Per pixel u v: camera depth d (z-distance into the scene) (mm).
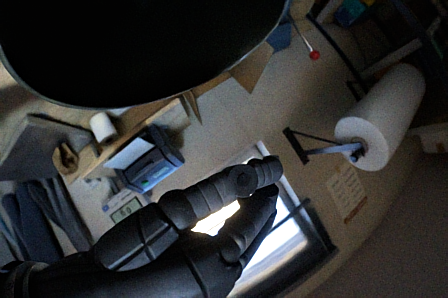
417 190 615
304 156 701
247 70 529
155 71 196
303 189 697
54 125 359
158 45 208
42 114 312
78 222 583
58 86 87
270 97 712
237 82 707
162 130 492
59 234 614
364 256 620
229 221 66
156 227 51
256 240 76
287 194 788
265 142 698
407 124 309
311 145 710
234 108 699
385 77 397
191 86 215
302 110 718
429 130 450
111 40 168
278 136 703
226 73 649
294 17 686
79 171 622
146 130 420
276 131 704
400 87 326
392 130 294
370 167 381
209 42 221
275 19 167
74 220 568
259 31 193
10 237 457
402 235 517
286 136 701
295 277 639
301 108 718
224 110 697
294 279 632
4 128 224
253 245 73
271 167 73
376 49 793
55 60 87
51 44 82
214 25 212
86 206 637
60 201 567
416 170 719
